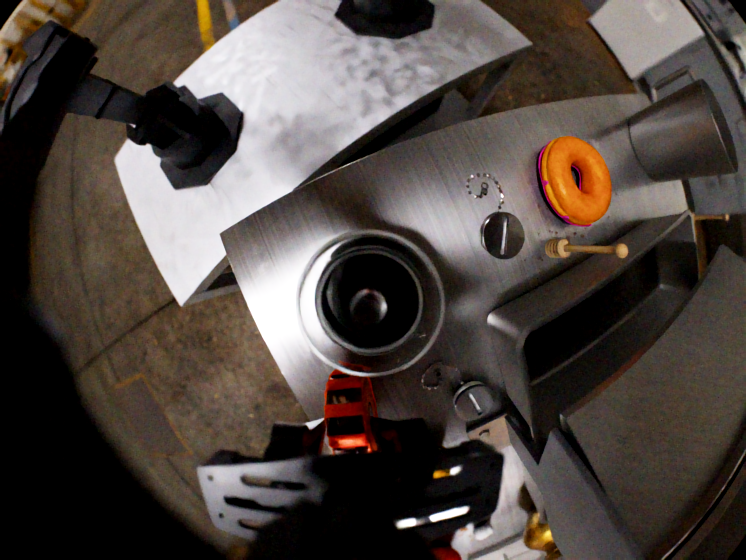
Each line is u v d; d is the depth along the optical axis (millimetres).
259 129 387
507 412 268
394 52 365
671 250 202
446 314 256
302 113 383
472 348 259
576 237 243
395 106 379
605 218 239
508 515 293
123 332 1089
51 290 1100
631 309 247
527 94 907
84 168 978
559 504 125
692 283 171
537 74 887
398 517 87
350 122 384
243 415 1107
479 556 299
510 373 220
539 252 247
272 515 80
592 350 244
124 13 757
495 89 557
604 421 105
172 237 411
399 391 266
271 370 1072
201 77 372
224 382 1089
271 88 377
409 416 269
